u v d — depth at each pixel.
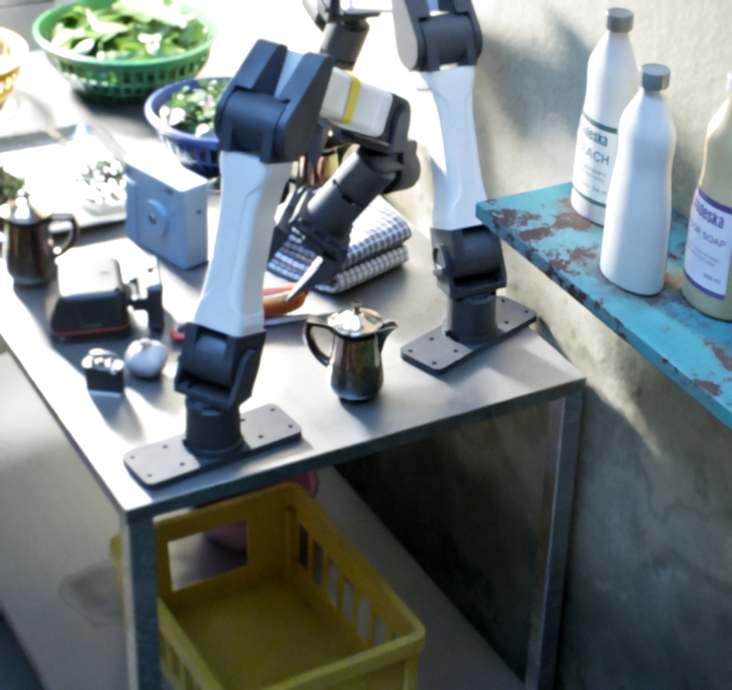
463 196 2.175
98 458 1.978
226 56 3.015
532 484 2.431
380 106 2.073
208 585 2.618
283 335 2.231
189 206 2.309
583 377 2.201
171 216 2.327
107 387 2.078
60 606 2.601
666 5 1.925
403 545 2.844
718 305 1.778
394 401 2.122
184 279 2.333
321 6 2.349
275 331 2.238
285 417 2.057
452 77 2.150
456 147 2.163
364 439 2.049
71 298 2.149
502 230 1.934
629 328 1.763
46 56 2.774
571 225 1.941
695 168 1.947
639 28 1.977
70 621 2.575
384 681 2.384
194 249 2.347
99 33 2.765
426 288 2.361
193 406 1.952
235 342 1.921
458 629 2.625
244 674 2.502
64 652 2.518
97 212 2.472
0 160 2.586
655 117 1.732
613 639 2.337
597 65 1.875
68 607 2.601
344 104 2.008
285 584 2.677
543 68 2.166
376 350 2.088
